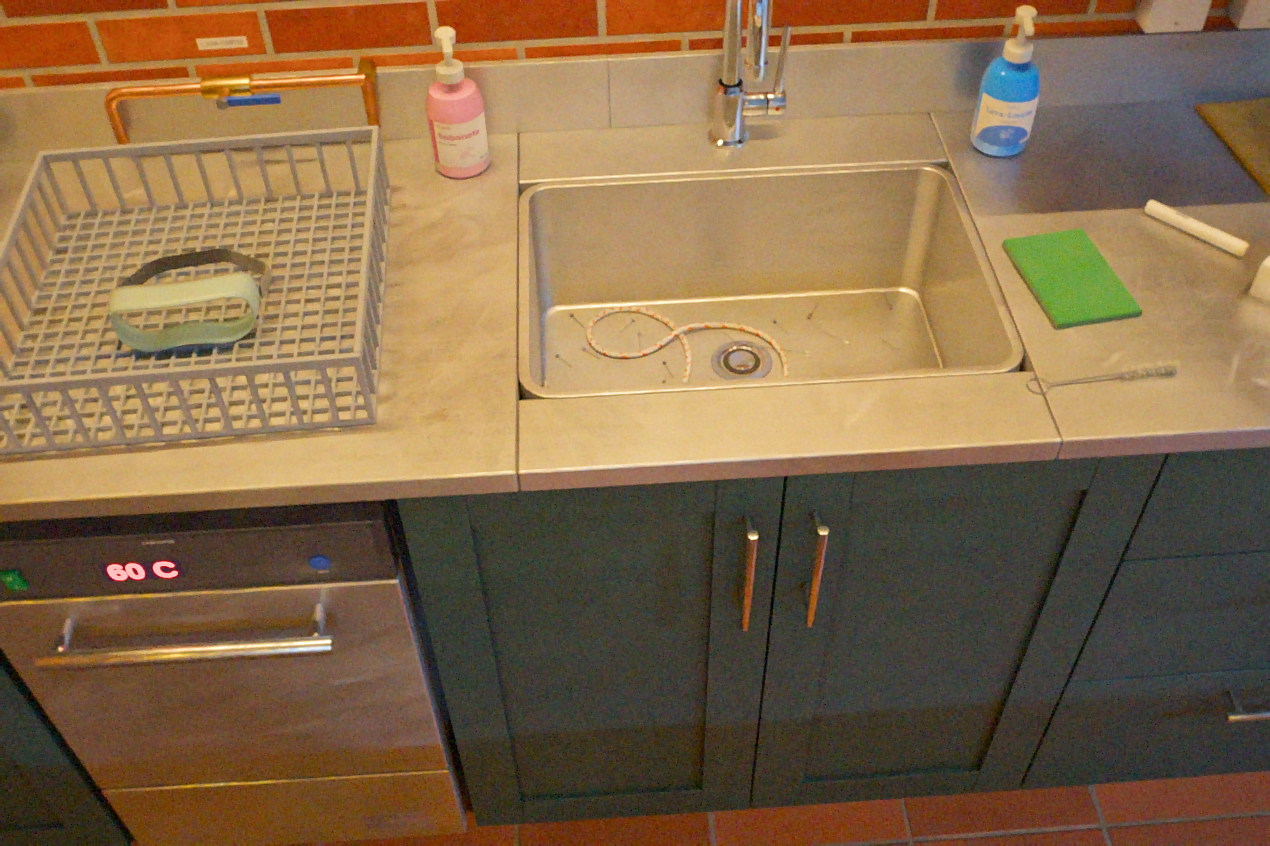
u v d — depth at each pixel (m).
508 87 1.565
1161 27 1.516
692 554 1.370
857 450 1.222
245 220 1.489
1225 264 1.405
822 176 1.546
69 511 1.215
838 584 1.428
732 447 1.229
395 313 1.377
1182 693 1.645
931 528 1.362
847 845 1.879
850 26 1.546
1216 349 1.310
